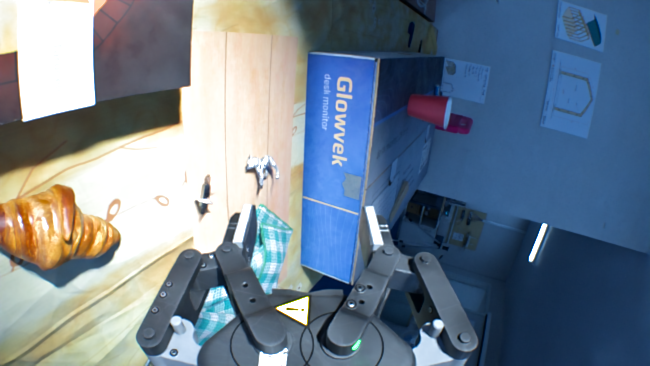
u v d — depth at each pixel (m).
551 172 1.518
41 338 0.228
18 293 0.206
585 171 1.407
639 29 1.009
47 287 0.236
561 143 1.447
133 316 0.345
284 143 0.565
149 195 0.341
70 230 0.206
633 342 1.090
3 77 0.140
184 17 0.265
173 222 0.383
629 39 1.064
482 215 5.479
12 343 0.195
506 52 1.466
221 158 0.435
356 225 0.631
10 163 0.190
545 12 1.282
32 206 0.193
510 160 1.627
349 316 0.115
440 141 1.806
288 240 0.632
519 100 1.508
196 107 0.372
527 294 3.810
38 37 0.155
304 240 0.714
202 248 0.440
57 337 0.246
